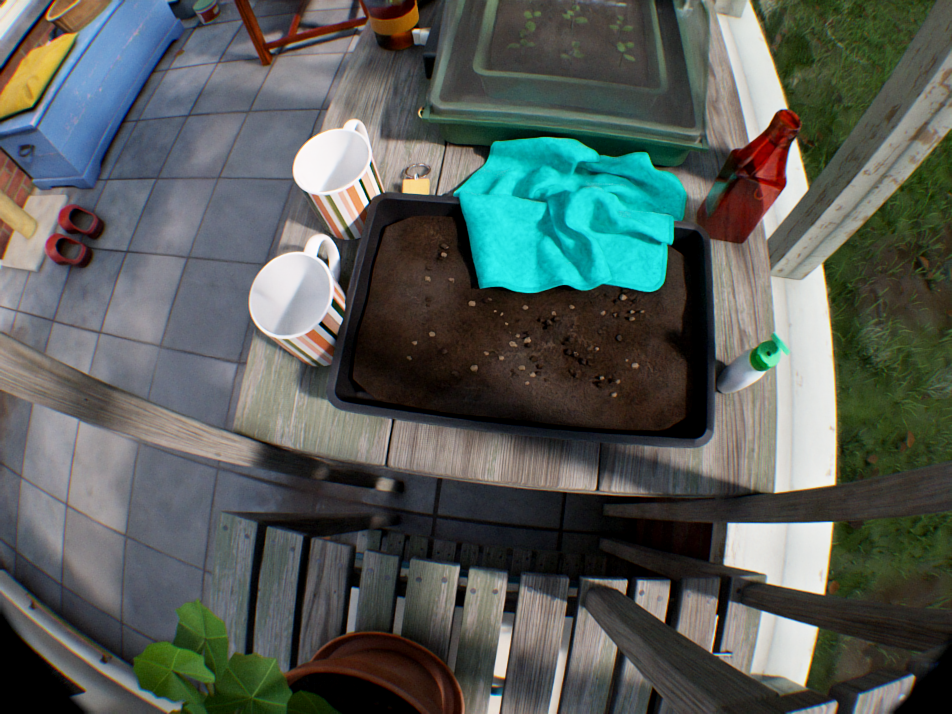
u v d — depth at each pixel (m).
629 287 0.487
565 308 0.485
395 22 0.630
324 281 0.500
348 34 1.823
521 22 0.608
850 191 0.471
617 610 0.315
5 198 1.317
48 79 1.236
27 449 1.204
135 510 1.153
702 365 0.453
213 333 1.359
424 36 0.636
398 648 0.396
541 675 0.387
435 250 0.515
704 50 0.679
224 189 1.553
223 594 0.416
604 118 0.524
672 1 0.616
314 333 0.435
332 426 0.487
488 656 0.396
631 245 0.503
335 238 0.566
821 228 0.549
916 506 0.196
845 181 0.467
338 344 0.461
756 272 0.536
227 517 0.449
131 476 1.192
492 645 0.401
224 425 1.258
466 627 0.409
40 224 1.529
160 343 1.352
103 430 1.245
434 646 0.401
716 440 0.469
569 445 0.475
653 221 0.498
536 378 0.461
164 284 1.427
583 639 0.400
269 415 0.491
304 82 1.726
